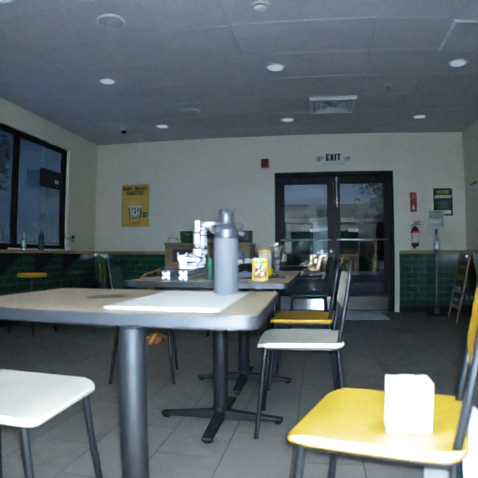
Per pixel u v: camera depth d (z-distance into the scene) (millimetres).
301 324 2862
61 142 6491
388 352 3927
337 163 6929
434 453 853
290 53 4129
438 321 5659
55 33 3611
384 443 921
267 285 1935
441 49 3864
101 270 7217
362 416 1114
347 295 2067
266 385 2469
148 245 7410
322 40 3852
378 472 1687
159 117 6136
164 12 3368
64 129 6565
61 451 1858
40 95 5099
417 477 1619
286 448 1959
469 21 3306
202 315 886
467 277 5872
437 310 6298
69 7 3209
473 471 1197
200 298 1195
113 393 2754
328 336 2255
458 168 6656
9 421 1037
